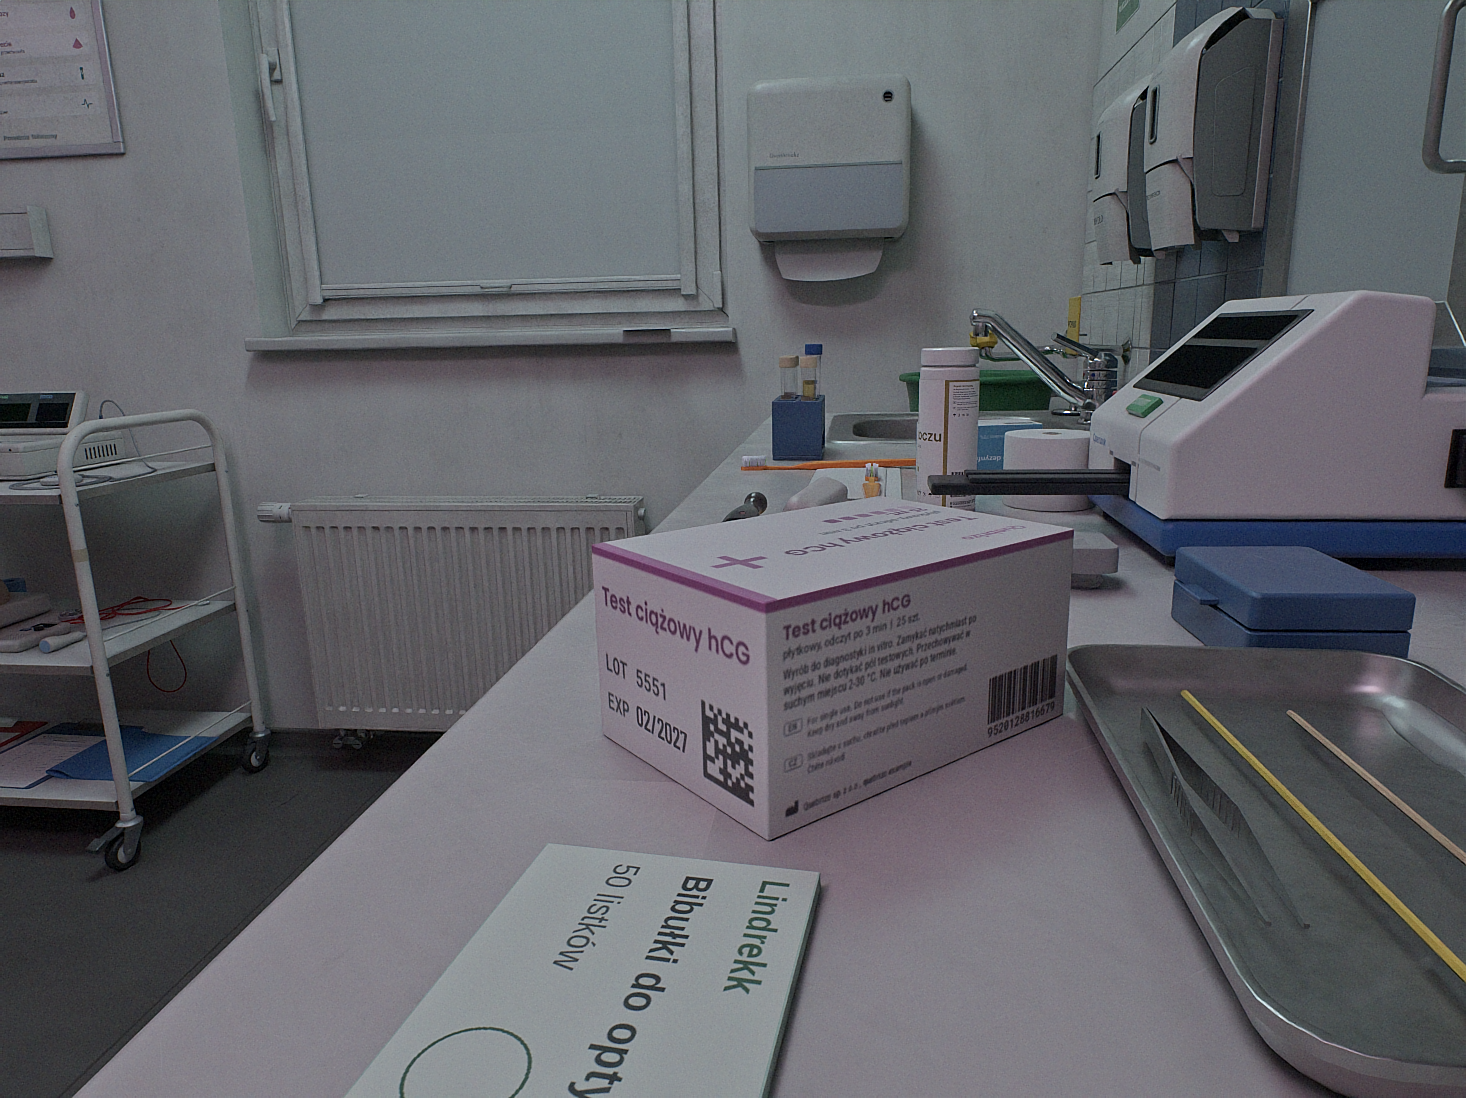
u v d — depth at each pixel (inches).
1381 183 32.26
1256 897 9.12
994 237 76.97
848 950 8.56
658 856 9.79
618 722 12.82
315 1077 7.21
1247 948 8.38
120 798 74.77
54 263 87.34
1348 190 34.43
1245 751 11.76
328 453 88.29
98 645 72.08
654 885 9.27
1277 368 20.07
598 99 81.41
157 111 82.98
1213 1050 7.29
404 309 88.00
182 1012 7.95
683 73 79.53
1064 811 10.92
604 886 9.27
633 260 84.09
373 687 87.35
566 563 82.56
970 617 11.91
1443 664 15.29
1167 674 14.27
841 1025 7.64
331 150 85.16
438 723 87.38
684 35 78.88
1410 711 13.17
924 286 78.49
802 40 75.40
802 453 40.95
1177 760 11.48
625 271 84.40
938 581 11.41
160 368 88.42
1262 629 14.61
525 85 81.88
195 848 78.30
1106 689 14.24
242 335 86.70
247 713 92.24
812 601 10.18
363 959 8.58
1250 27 40.77
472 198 84.60
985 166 75.85
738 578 10.74
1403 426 20.03
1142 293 60.59
